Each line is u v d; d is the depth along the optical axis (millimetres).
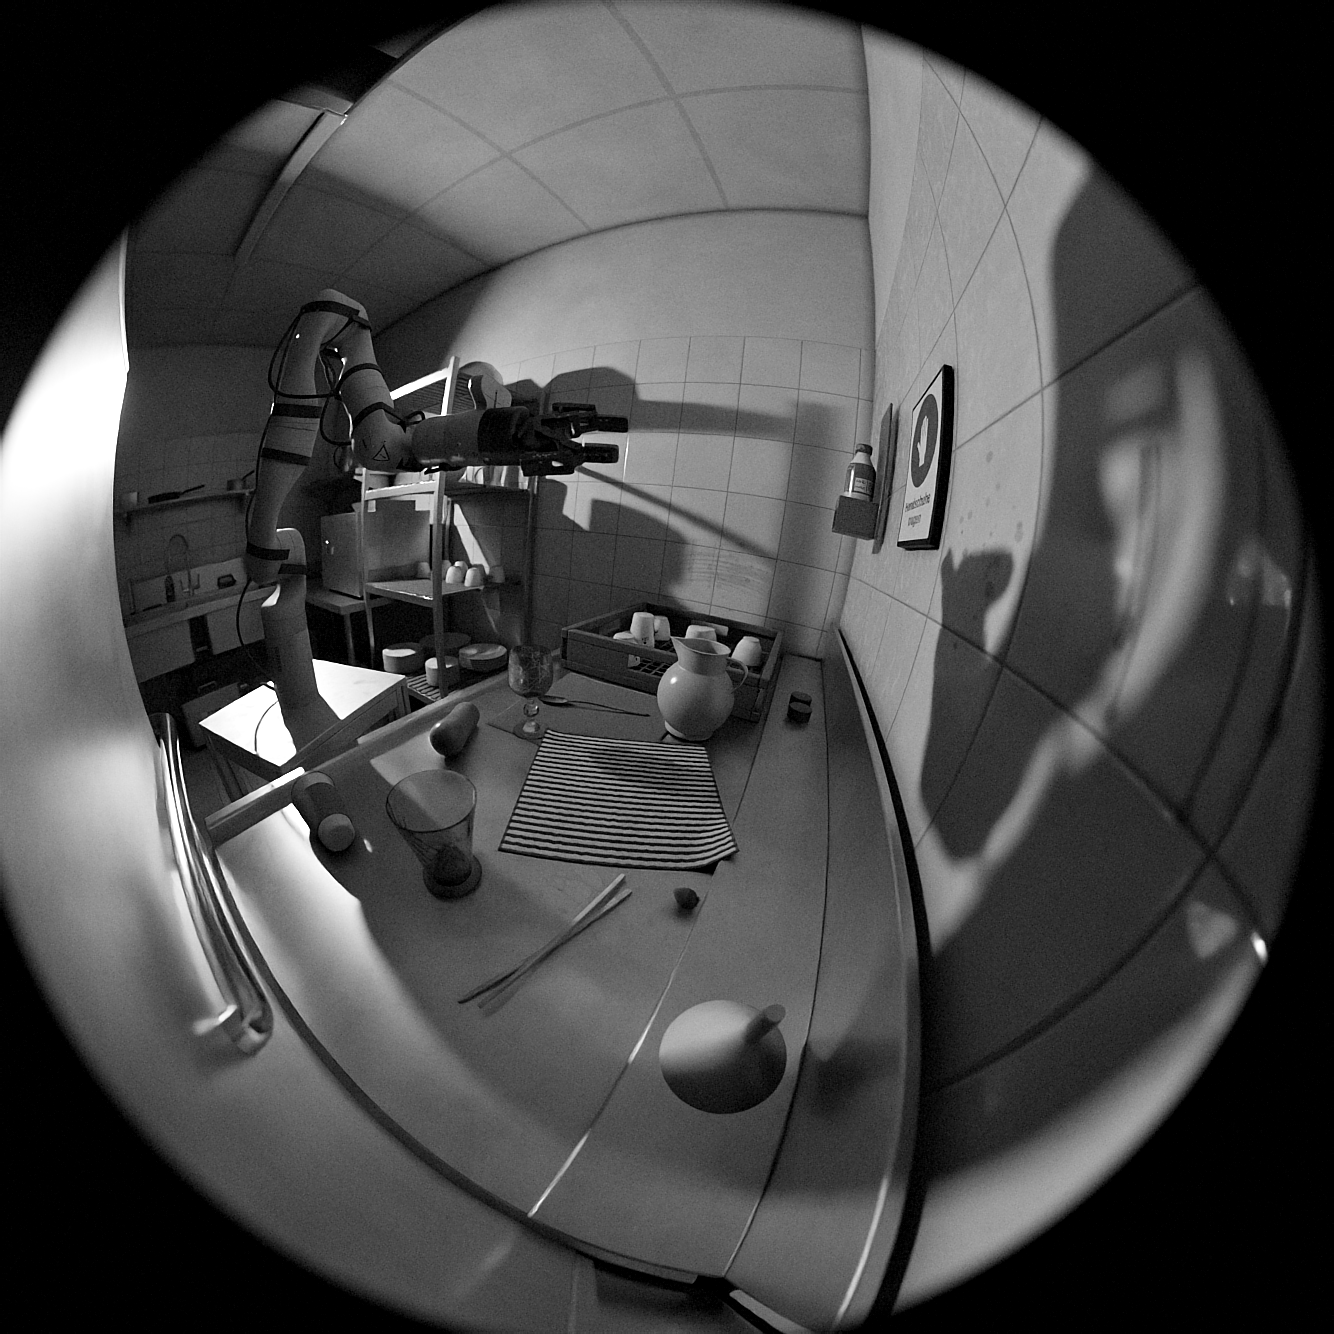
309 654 542
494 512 1578
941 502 321
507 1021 214
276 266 485
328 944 220
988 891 132
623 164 508
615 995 255
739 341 965
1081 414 80
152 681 1101
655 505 1286
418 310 1387
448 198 557
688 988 253
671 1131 134
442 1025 194
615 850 422
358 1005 180
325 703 563
